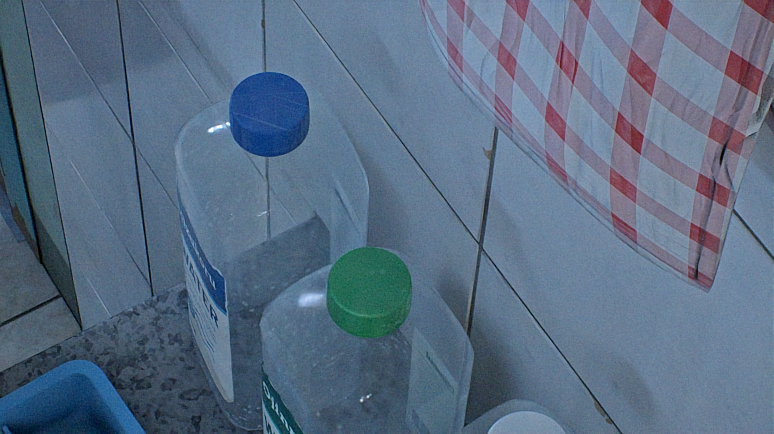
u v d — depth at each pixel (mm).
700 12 479
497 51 595
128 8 1263
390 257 813
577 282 816
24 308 2031
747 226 668
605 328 811
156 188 1413
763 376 703
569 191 608
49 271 2050
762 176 642
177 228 1409
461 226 907
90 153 1562
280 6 996
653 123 529
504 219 857
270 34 1030
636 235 590
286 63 1027
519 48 579
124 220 1559
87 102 1491
